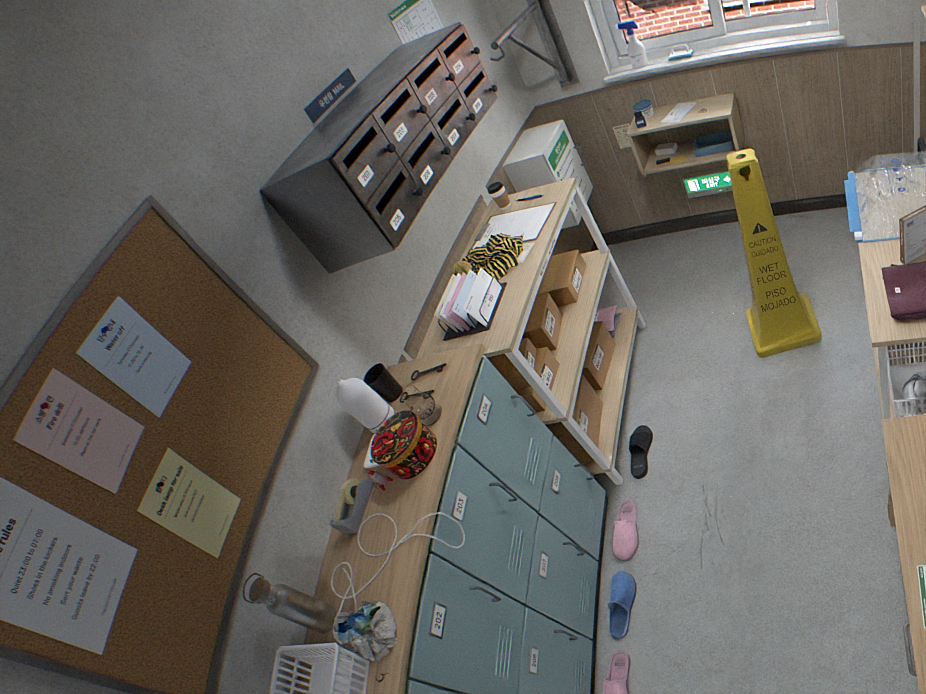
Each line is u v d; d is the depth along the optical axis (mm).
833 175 2945
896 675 1926
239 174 808
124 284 559
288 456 1012
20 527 373
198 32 604
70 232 440
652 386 2538
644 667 1933
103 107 450
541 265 1719
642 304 2803
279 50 839
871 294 1731
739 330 2686
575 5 1886
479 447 1388
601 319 2477
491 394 1462
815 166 2878
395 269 1419
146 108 538
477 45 1722
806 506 2237
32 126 334
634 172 2699
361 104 1036
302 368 1054
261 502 908
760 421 2430
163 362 660
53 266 419
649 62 2231
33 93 320
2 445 349
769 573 2107
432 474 1208
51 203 396
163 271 643
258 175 864
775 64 2342
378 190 1067
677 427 2425
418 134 1195
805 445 2369
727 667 1938
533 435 1682
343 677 889
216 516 783
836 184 2999
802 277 2853
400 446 1142
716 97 2416
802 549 2152
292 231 999
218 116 716
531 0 1772
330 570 1079
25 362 382
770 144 2718
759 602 2054
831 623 2016
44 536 412
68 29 343
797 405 2466
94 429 513
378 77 1137
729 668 1937
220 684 735
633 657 1949
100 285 509
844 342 2632
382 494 1182
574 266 2124
